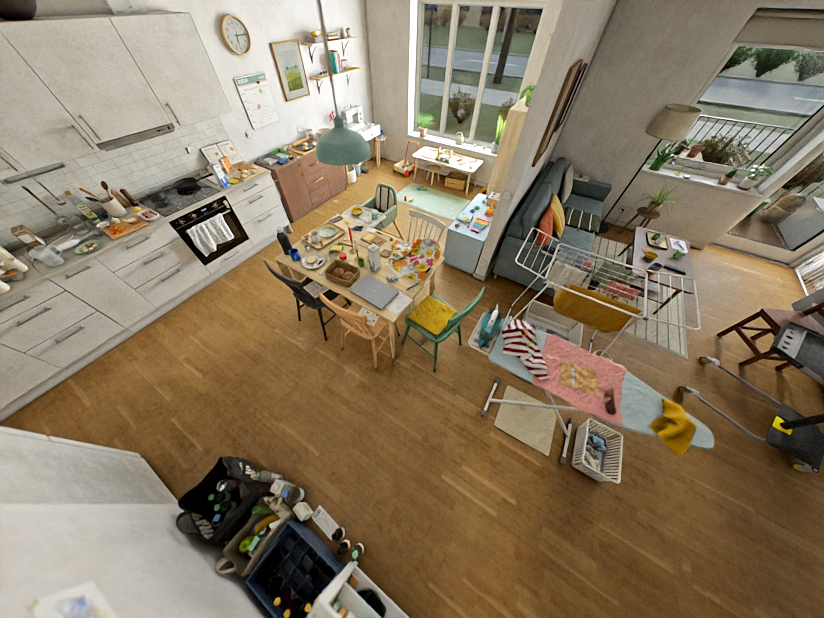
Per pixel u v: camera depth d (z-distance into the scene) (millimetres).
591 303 1907
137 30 1971
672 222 3553
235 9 2630
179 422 2118
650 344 2616
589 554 1644
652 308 2903
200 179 2788
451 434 2077
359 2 3715
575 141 3540
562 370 1500
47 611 749
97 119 1989
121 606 899
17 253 2079
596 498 1824
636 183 3486
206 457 1964
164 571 1141
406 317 2252
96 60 1874
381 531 1706
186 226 2580
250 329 2692
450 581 1565
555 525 1731
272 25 2952
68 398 2233
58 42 1720
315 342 2601
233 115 3001
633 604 1512
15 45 1604
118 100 2037
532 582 1565
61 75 1781
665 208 3495
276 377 2367
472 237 2858
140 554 1130
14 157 1762
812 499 1830
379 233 2528
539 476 1904
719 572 1598
